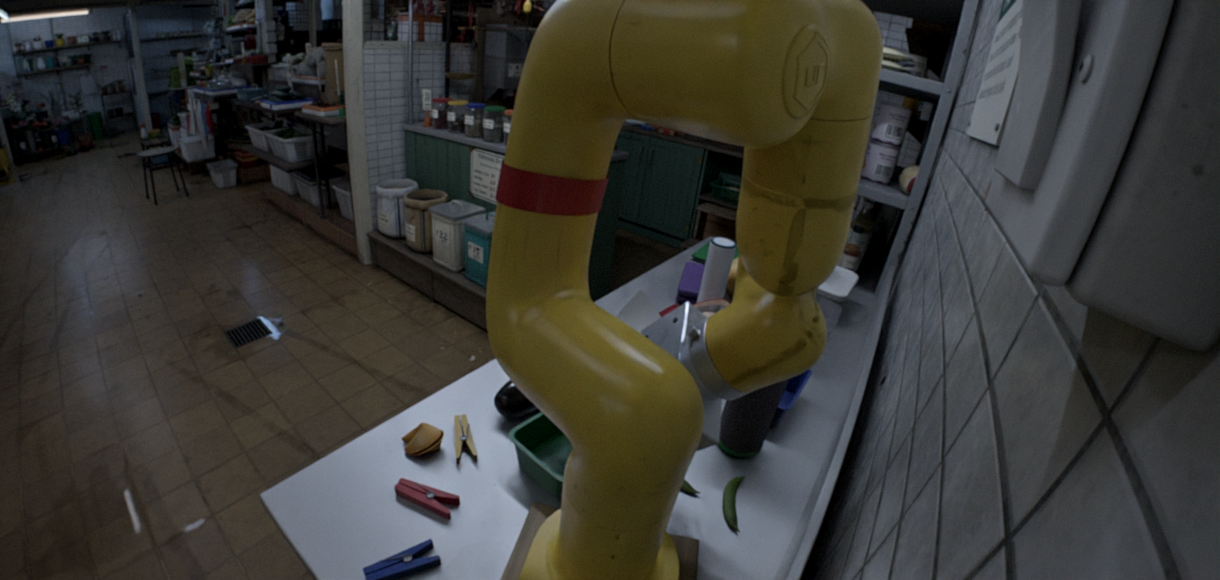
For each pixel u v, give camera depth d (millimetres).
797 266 298
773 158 270
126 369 1622
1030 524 103
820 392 735
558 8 237
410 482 483
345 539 418
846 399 706
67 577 852
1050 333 140
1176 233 56
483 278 2207
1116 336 95
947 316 343
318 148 2986
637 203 3608
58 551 899
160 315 2005
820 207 275
